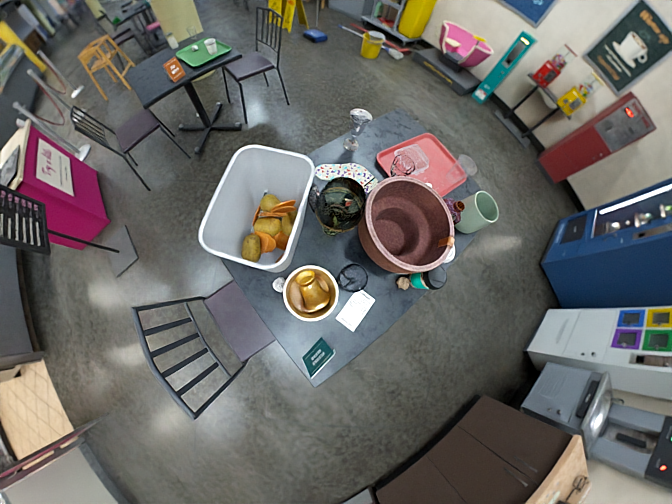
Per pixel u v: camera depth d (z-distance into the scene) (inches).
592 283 35.92
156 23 66.96
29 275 54.65
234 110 69.40
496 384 47.88
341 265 27.16
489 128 71.42
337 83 73.44
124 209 60.49
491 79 61.84
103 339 50.83
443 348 51.34
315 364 21.11
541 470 15.59
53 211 38.88
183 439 45.08
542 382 33.36
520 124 71.29
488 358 50.04
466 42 62.81
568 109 41.04
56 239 45.28
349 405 48.38
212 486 41.53
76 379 47.01
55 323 50.98
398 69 78.08
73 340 50.09
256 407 48.20
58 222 42.42
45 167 35.44
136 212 60.16
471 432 36.03
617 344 19.81
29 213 26.38
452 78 72.17
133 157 65.45
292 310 21.03
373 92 72.61
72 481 27.31
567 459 12.81
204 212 59.90
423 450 43.63
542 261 54.31
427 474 33.90
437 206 21.29
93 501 27.62
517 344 50.54
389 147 31.52
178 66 34.24
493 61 61.60
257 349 35.00
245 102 70.39
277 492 41.73
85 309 52.70
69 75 90.92
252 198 24.57
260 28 87.37
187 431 45.78
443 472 31.56
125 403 46.60
